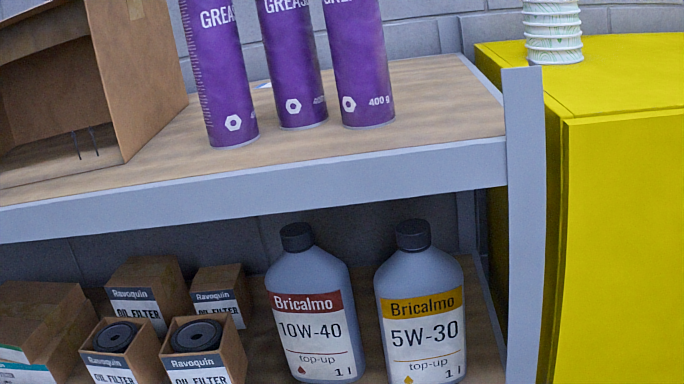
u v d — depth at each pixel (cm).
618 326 48.8
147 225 47.3
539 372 58.4
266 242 99.5
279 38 49.8
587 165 41.9
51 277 107.9
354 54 47.1
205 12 46.2
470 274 88.9
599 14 77.6
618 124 40.1
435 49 82.8
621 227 44.0
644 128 40.0
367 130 49.6
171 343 68.0
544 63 60.8
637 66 55.4
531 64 41.1
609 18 77.6
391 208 94.9
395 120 51.2
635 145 40.7
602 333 49.2
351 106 49.5
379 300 60.7
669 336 49.2
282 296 64.5
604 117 41.1
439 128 46.9
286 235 62.3
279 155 47.1
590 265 45.9
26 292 85.8
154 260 88.7
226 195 45.5
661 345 49.8
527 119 40.7
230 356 68.4
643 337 49.3
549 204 49.4
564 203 44.7
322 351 67.1
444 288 58.9
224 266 88.3
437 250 60.4
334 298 63.4
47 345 75.9
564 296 47.4
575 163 41.9
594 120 40.7
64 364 76.4
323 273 62.9
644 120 39.7
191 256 102.1
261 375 73.6
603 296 47.3
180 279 90.4
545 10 57.9
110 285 82.5
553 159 46.1
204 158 50.3
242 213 46.1
